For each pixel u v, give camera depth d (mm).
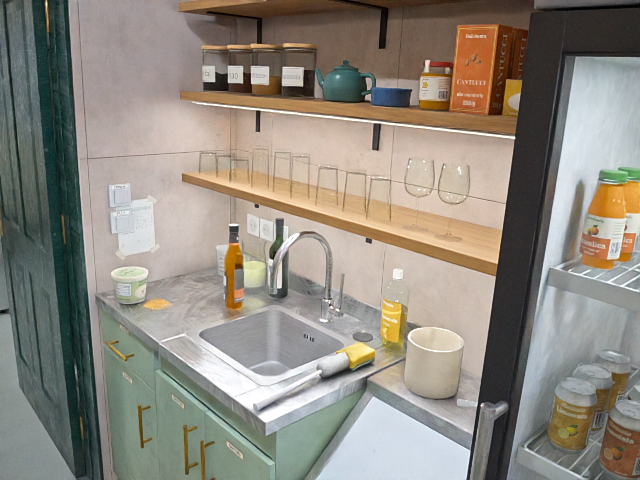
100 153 1952
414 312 1766
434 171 1625
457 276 1625
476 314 1597
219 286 2182
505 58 1199
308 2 1614
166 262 2240
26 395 2902
